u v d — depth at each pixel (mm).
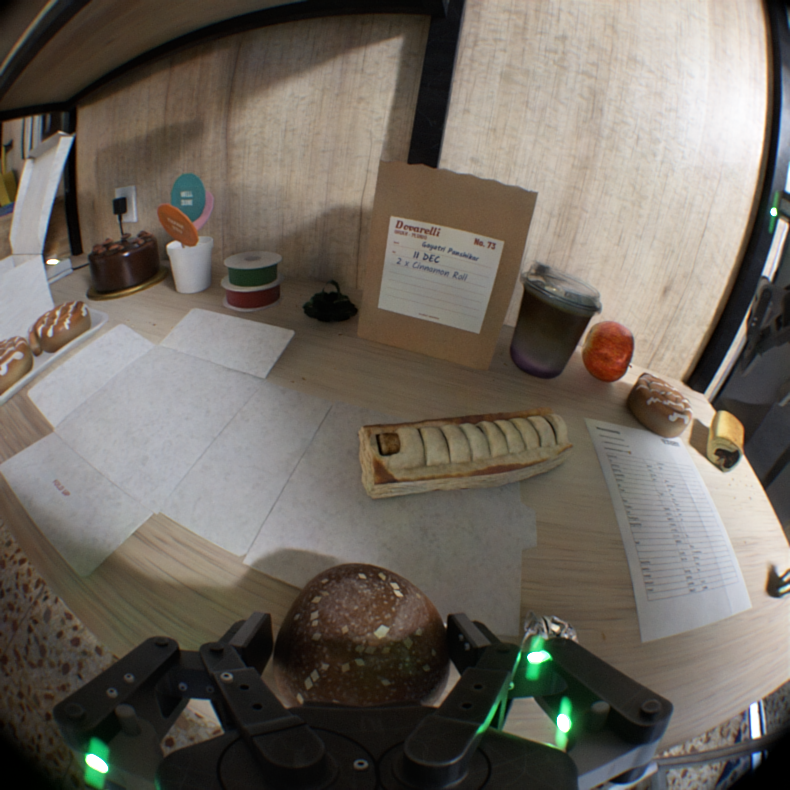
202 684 56
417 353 370
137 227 531
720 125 204
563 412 316
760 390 1200
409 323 352
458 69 297
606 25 192
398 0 217
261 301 408
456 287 315
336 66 320
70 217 523
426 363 356
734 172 232
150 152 430
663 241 341
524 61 268
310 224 466
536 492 226
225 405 254
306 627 98
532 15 220
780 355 1034
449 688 110
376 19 268
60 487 138
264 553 161
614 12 172
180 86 350
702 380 399
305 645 91
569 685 52
